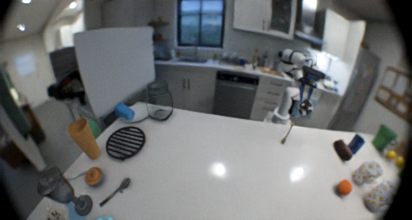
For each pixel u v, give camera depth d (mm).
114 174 302
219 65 1643
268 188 288
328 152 358
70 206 154
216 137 493
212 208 252
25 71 1318
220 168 367
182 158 398
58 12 1092
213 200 272
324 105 1383
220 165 377
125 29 859
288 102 674
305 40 1400
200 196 283
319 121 1535
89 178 236
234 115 1878
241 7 1309
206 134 507
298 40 1505
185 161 388
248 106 1746
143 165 356
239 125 562
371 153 246
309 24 1156
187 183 318
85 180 229
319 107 1430
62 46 1709
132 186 283
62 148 1106
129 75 1078
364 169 161
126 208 219
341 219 112
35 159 598
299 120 1595
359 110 1027
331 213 145
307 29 1174
